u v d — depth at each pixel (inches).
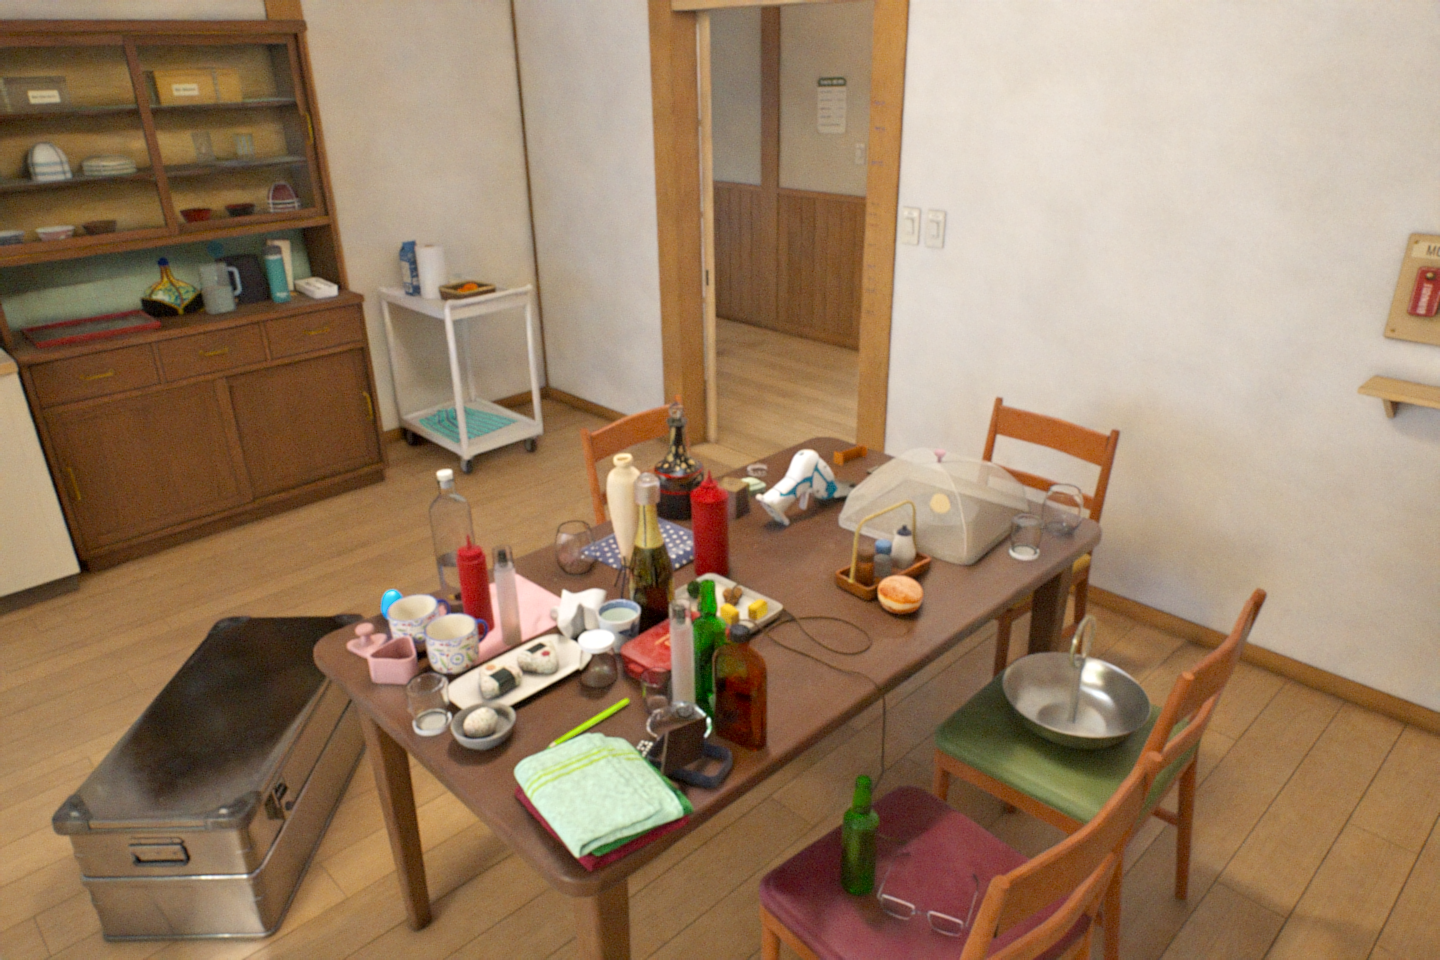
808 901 65.50
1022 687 84.10
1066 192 120.55
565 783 57.70
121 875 83.32
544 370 216.33
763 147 249.81
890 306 144.14
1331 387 105.91
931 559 85.71
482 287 179.40
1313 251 103.34
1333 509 109.37
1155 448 122.03
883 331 146.34
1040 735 78.20
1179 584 125.06
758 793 101.89
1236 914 86.74
